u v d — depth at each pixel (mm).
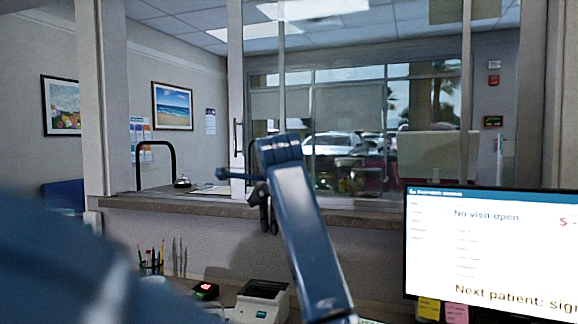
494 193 756
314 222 538
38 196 118
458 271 798
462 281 796
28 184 2910
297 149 597
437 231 812
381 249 1019
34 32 2943
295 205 549
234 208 1131
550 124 870
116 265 125
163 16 3881
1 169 2717
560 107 841
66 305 100
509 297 757
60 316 97
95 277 114
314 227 535
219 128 5797
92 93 1367
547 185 885
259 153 598
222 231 1212
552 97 859
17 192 106
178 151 4781
